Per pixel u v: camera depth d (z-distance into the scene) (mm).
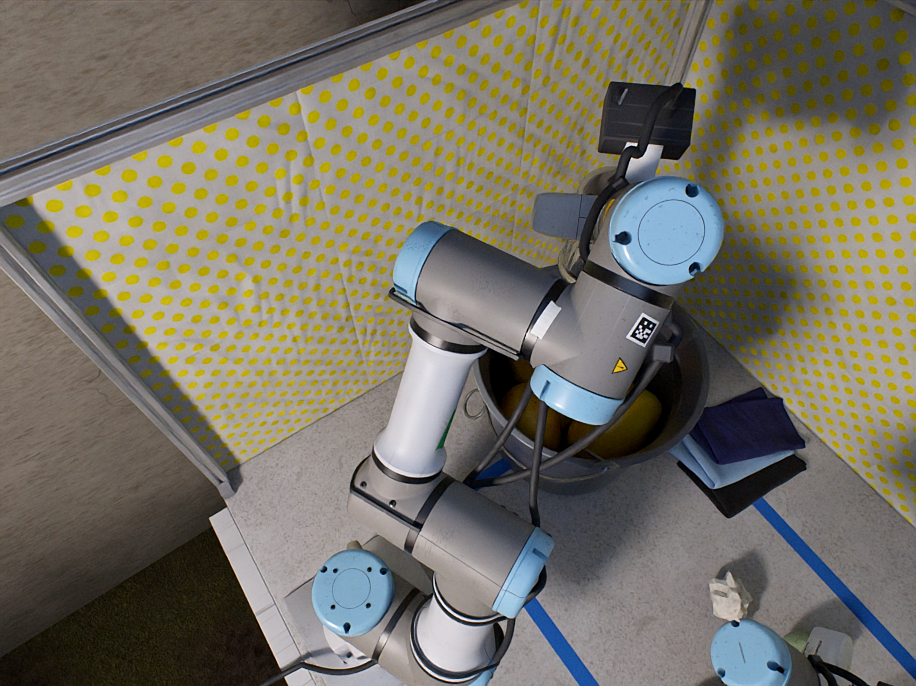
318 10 897
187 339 707
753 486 951
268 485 963
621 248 361
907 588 886
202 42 832
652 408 865
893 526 932
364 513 524
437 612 577
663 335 886
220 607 1723
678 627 858
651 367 413
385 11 963
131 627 1696
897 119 674
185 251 616
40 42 723
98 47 763
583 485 897
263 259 686
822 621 863
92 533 1499
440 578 533
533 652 841
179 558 1792
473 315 420
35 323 988
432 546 502
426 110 666
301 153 611
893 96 666
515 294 407
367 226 746
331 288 792
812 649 656
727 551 912
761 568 900
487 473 974
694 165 947
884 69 660
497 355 929
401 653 659
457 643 586
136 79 816
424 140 697
